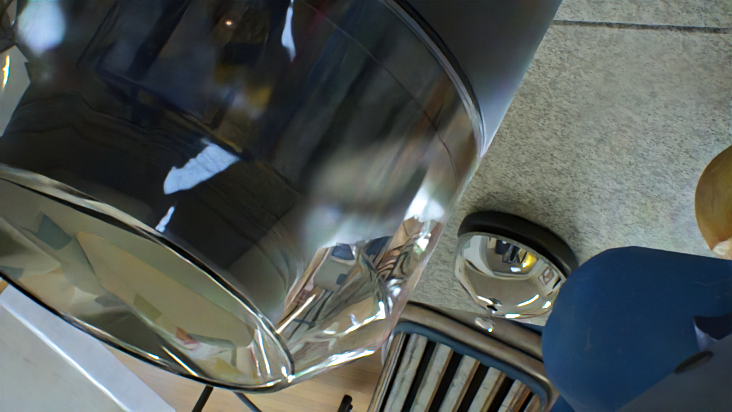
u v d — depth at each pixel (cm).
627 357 11.6
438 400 317.3
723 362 7.4
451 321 317.6
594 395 11.9
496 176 95.3
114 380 549.2
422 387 316.0
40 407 525.2
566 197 93.5
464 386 315.8
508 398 315.5
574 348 11.9
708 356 7.6
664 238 92.3
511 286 97.8
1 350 508.8
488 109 31.0
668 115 80.6
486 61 30.4
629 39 76.3
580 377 11.9
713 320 11.3
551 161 90.5
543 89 84.0
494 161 93.7
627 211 91.5
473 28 29.8
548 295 98.6
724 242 73.1
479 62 30.1
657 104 80.2
